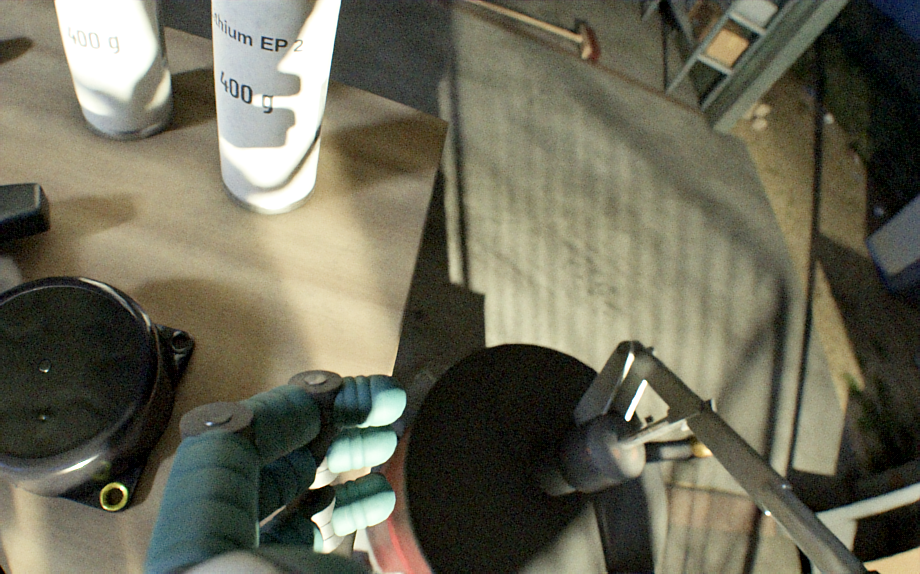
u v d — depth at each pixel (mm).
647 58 2985
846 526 1259
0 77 250
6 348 153
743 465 270
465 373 538
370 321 251
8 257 200
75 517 159
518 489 478
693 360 1609
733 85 2590
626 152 2214
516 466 491
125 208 237
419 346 1284
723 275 1944
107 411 157
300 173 252
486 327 1393
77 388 157
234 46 183
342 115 332
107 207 233
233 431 92
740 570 1222
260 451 99
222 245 245
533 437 516
